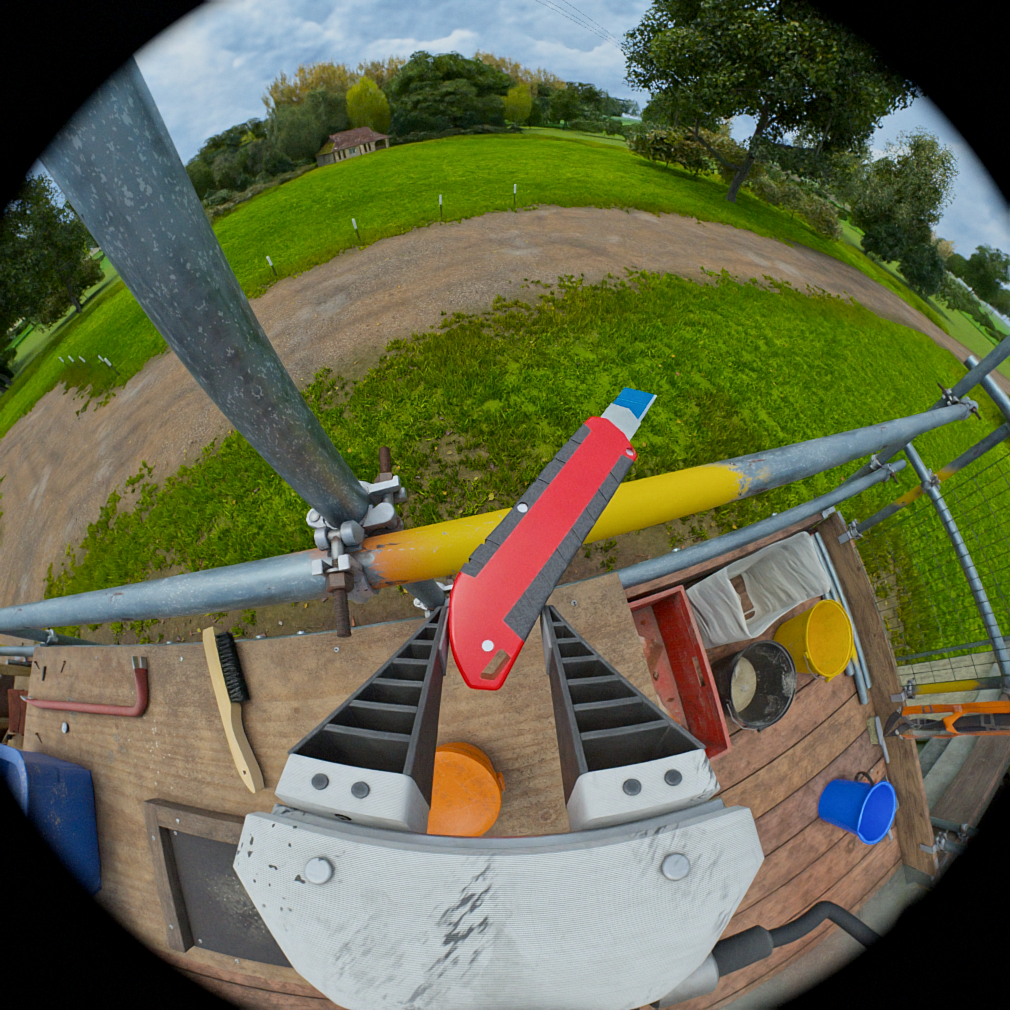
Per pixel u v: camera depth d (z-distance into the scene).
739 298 7.019
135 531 3.850
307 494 0.238
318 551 0.284
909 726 0.631
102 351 7.819
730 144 15.104
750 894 0.590
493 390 5.074
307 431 0.201
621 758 0.079
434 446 4.642
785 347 6.133
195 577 0.263
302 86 26.063
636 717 0.087
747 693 1.007
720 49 5.780
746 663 1.065
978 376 0.394
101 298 13.647
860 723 0.887
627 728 0.074
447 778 0.269
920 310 14.177
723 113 8.371
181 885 0.173
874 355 6.787
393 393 5.156
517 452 4.577
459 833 0.236
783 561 1.050
